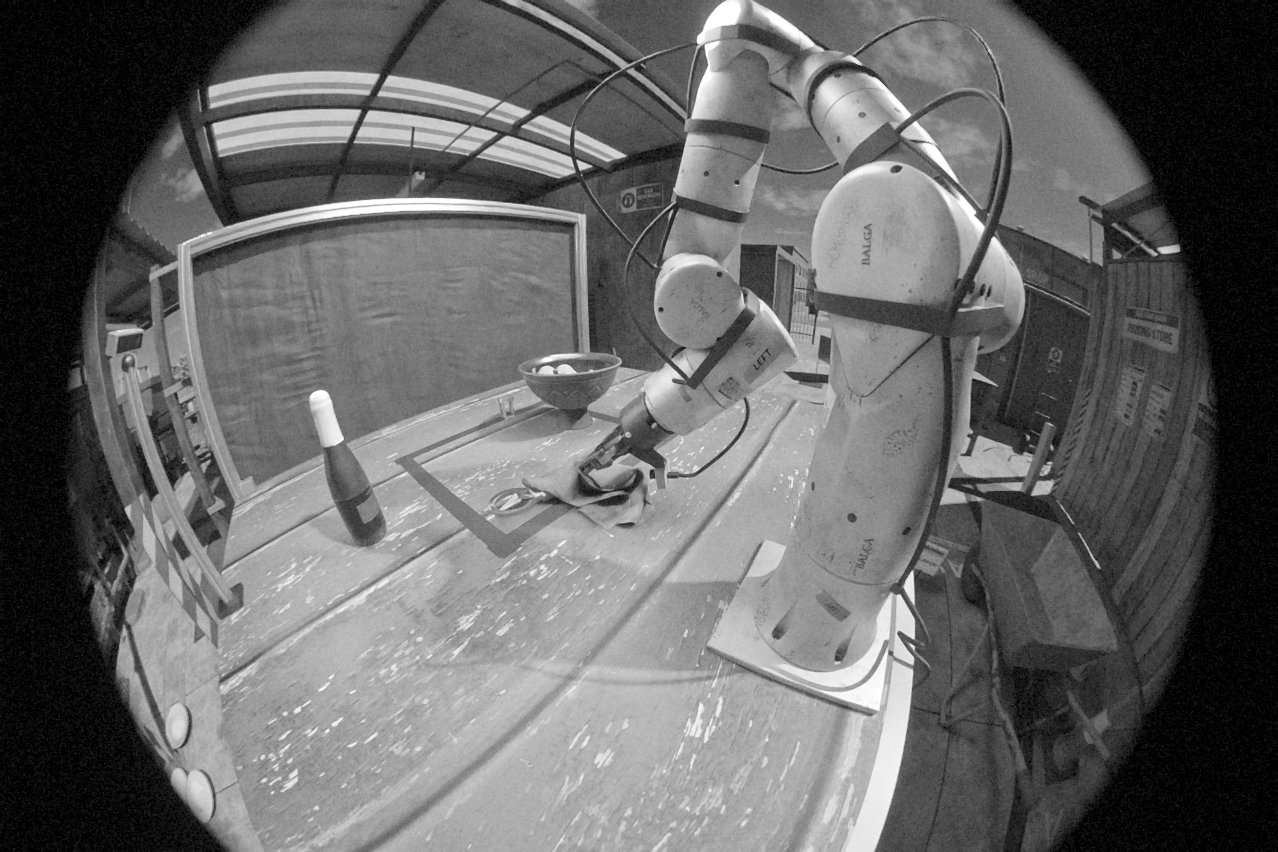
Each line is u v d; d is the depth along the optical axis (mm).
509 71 1102
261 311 448
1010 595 609
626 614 355
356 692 212
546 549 450
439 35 599
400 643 283
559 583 395
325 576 343
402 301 808
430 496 555
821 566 247
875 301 152
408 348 874
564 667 291
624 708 253
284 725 135
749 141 284
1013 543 872
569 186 2997
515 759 197
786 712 236
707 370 374
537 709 246
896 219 124
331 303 623
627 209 2760
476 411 972
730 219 349
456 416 937
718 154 298
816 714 228
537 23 646
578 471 545
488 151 2146
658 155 2409
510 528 488
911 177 105
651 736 227
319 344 628
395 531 458
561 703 254
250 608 240
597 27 801
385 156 1675
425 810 131
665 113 1726
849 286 172
